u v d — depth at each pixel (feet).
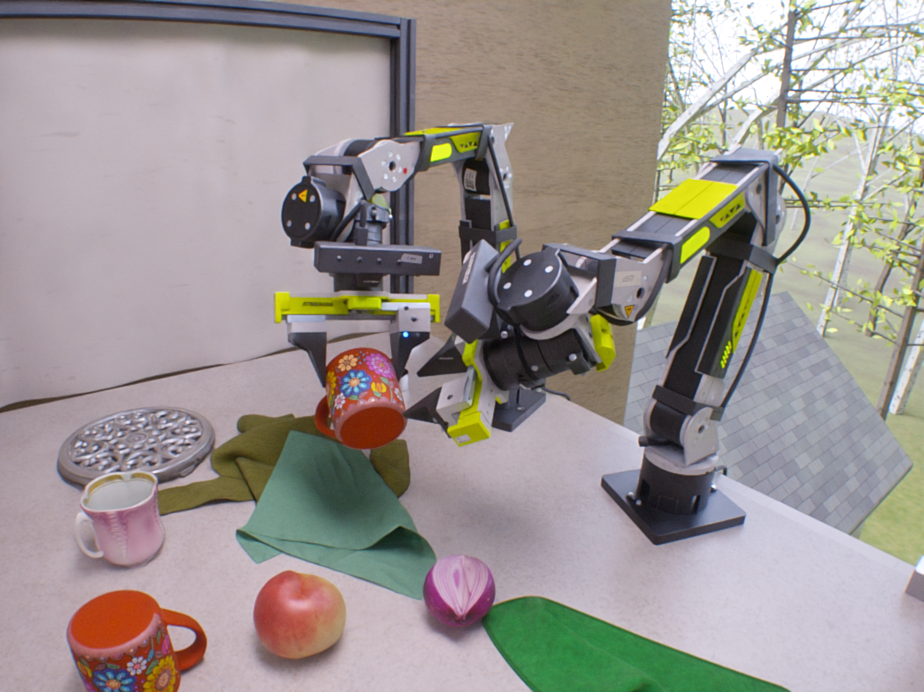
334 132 3.967
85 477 2.449
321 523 2.342
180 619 1.602
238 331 3.878
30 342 3.156
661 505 2.426
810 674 1.674
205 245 3.600
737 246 2.193
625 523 2.438
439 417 1.833
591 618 1.925
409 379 3.771
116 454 2.632
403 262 1.955
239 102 3.491
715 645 1.812
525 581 2.104
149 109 3.187
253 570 2.093
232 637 1.792
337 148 2.177
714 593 2.041
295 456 2.630
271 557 2.161
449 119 4.790
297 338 2.070
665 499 2.408
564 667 1.711
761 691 1.620
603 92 5.701
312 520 2.351
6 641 1.653
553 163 5.593
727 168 2.117
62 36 2.790
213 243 3.617
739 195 1.965
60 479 2.534
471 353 1.890
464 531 2.368
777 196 2.120
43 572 1.970
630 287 1.774
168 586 1.979
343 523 2.354
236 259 3.743
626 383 7.385
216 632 1.805
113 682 1.393
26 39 2.682
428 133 2.450
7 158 2.804
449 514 2.472
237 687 1.615
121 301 3.410
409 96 3.991
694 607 1.978
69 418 3.079
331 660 1.738
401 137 2.350
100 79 2.989
